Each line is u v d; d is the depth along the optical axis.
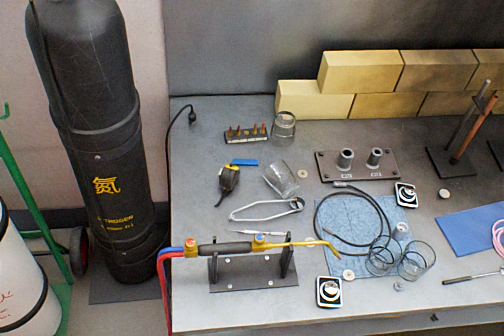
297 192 1.374
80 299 1.936
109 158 1.334
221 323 1.126
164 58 1.467
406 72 1.437
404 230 1.282
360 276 1.226
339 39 1.475
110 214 1.551
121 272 1.884
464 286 1.238
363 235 1.301
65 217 2.056
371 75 1.430
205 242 1.252
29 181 1.850
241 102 1.576
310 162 1.446
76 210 2.025
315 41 1.470
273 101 1.591
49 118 1.604
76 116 1.198
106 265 1.936
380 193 1.397
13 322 1.563
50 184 1.880
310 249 1.266
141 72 1.498
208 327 1.118
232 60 1.489
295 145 1.482
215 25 1.381
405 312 1.192
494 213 1.385
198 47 1.435
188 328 1.113
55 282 1.971
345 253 1.255
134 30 1.376
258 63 1.511
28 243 2.066
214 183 1.369
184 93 1.590
